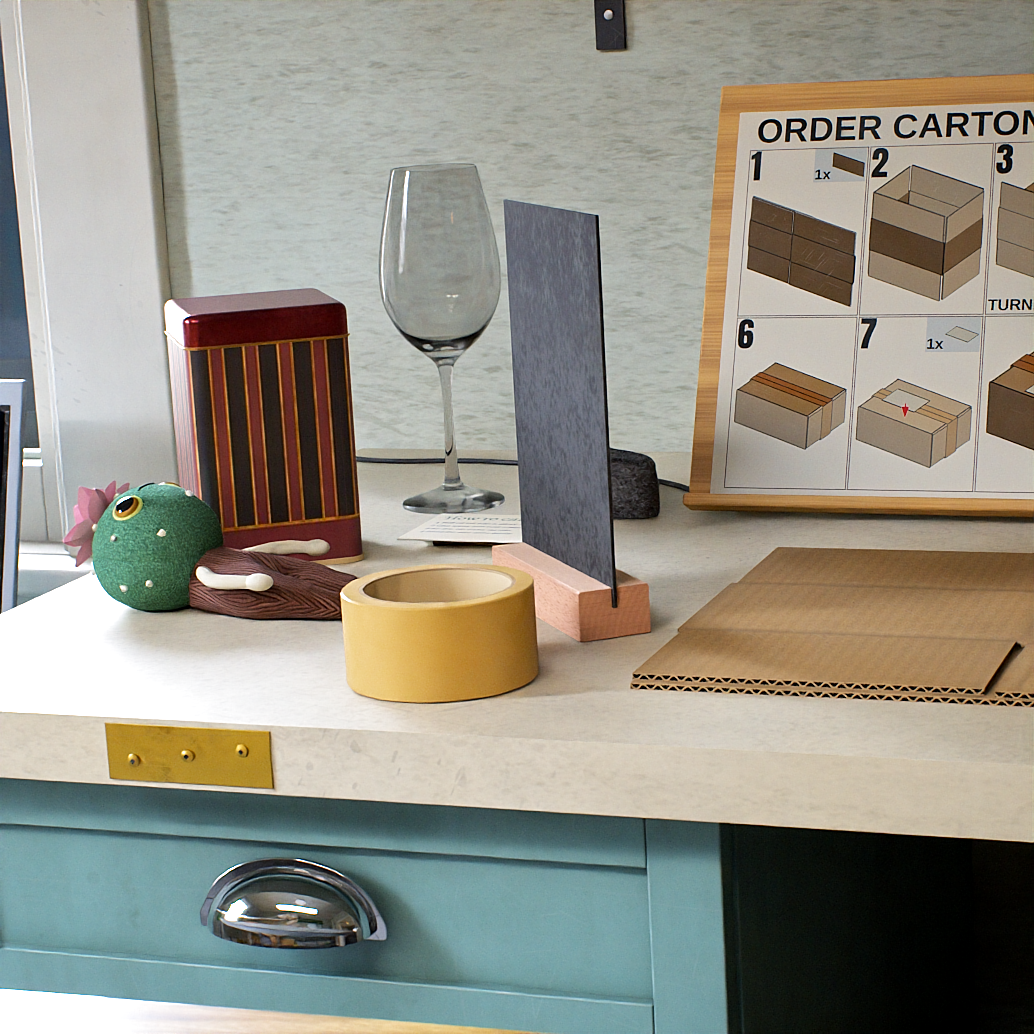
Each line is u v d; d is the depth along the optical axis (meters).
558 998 1.272
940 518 1.633
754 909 1.277
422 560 1.595
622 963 1.265
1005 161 1.650
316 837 1.300
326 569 1.483
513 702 1.270
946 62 1.787
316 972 1.321
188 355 1.554
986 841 1.894
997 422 1.616
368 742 1.238
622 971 1.266
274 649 1.398
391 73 1.928
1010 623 1.339
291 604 1.449
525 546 1.488
